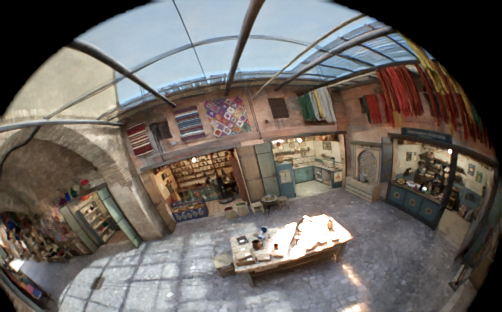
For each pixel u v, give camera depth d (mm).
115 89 2576
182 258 3321
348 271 2067
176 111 3196
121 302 2018
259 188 4629
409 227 2346
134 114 2838
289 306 1782
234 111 3425
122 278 2749
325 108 2415
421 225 2191
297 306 1747
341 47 702
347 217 3490
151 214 4140
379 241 2407
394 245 2137
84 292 2094
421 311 610
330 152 5221
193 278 2681
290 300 1885
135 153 3555
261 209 4474
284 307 1785
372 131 3097
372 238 2562
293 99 3310
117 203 3617
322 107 2467
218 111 3364
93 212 4555
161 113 3203
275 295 2041
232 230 4103
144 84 1384
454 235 1259
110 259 3533
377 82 1629
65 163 2566
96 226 4342
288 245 2169
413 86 489
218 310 1917
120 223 3563
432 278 982
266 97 3351
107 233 5032
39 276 2098
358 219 3284
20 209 2064
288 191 5048
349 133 4076
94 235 4225
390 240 2300
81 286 2286
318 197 4865
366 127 3234
